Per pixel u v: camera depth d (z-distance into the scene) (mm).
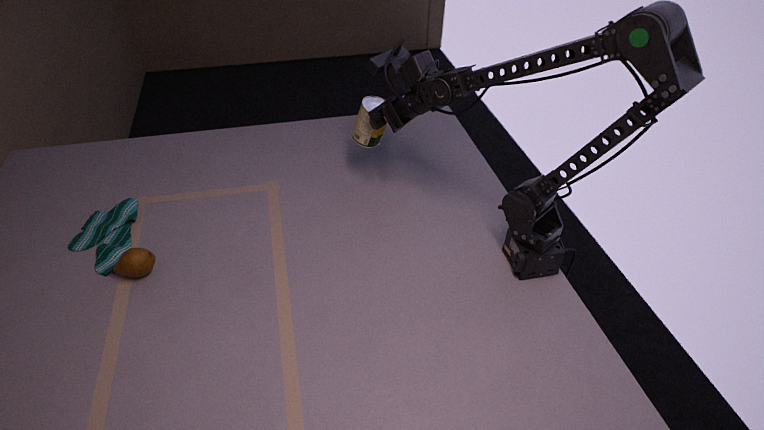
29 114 1697
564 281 1065
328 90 3290
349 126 1537
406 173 1355
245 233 1169
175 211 1226
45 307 1000
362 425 822
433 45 3781
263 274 1072
